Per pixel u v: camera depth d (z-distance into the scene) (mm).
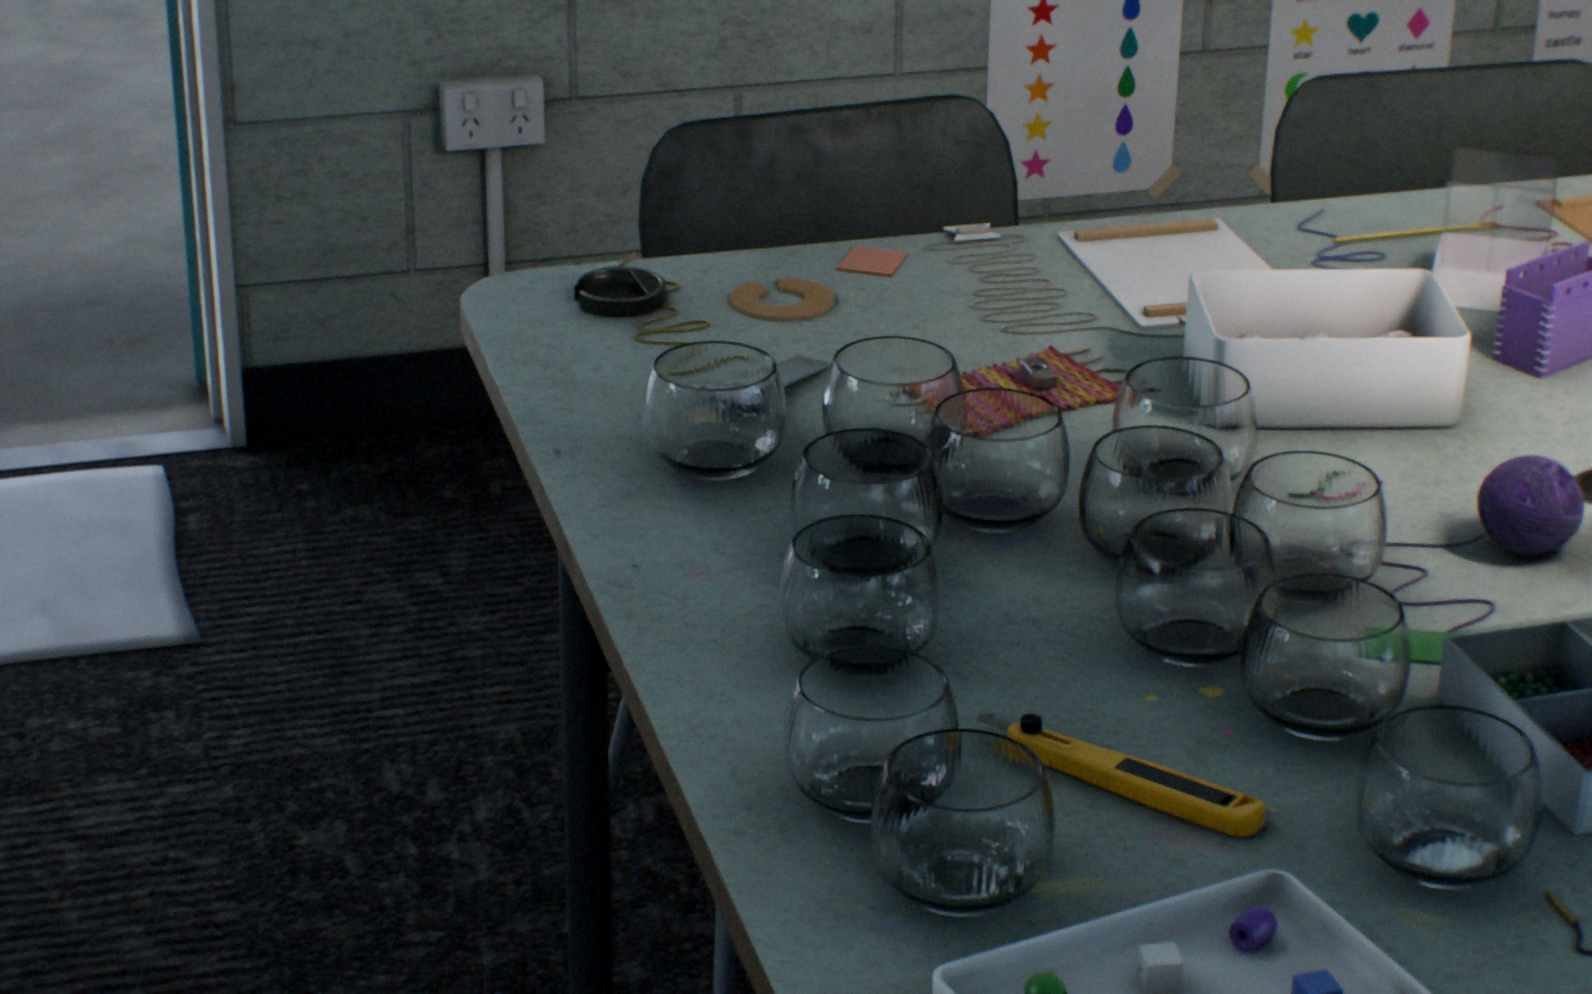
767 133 2536
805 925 1601
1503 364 2273
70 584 3381
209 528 3515
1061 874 1648
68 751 3068
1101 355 2274
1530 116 2690
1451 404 2158
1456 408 2161
